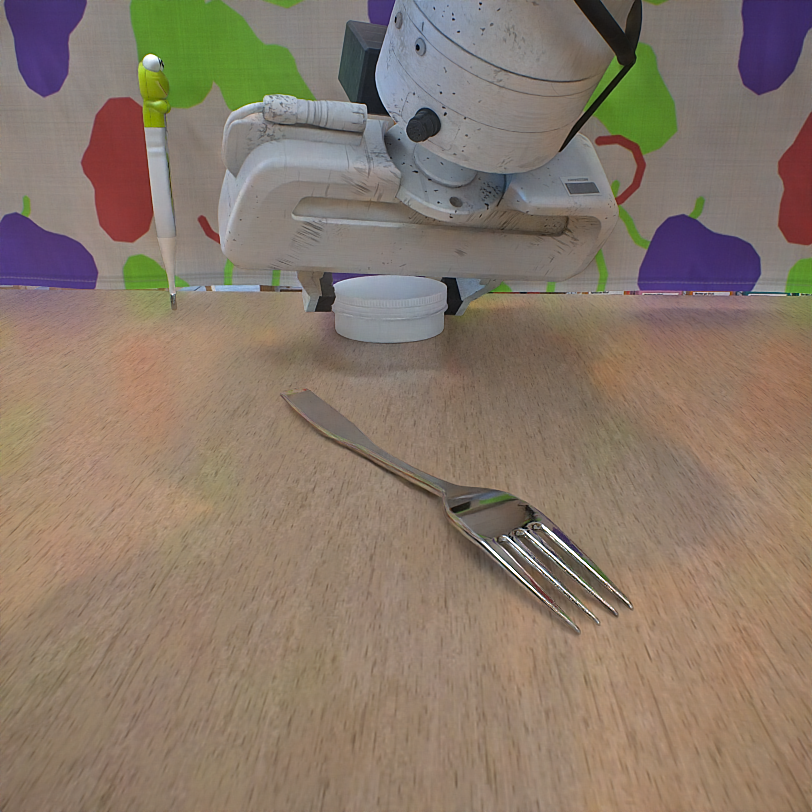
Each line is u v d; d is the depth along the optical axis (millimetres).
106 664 175
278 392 346
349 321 423
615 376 365
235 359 392
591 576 207
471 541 225
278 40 498
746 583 204
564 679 170
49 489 256
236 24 499
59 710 161
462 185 358
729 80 493
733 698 164
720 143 506
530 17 259
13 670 173
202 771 146
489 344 417
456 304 454
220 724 157
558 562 203
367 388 350
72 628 187
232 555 218
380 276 466
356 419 315
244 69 509
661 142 509
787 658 176
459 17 266
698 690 166
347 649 179
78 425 309
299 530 231
